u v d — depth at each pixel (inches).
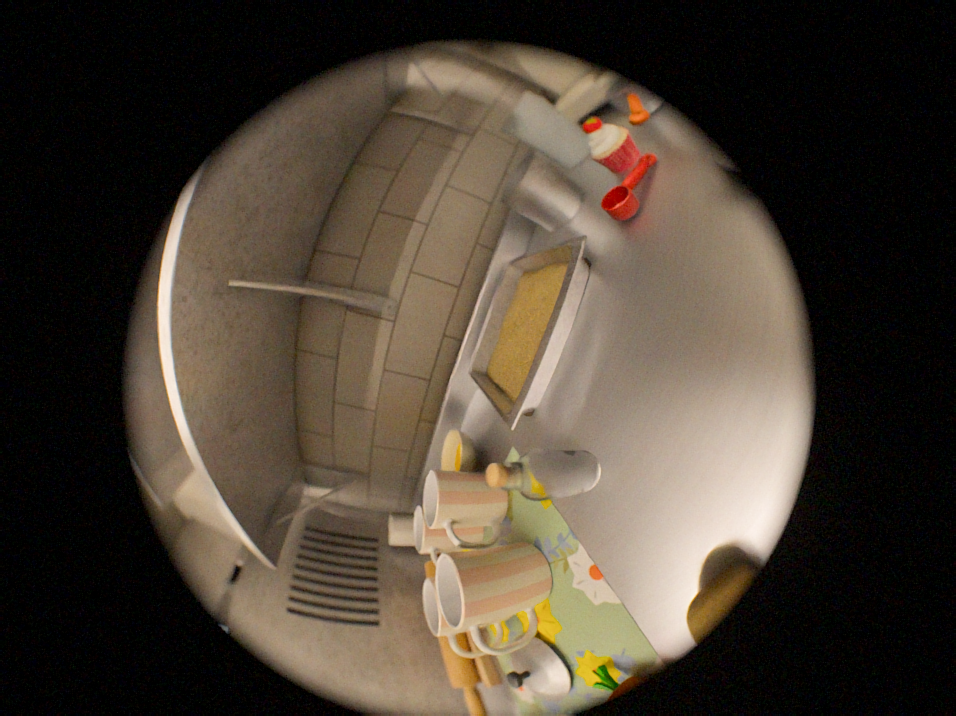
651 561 2.68
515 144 9.36
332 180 7.10
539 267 10.54
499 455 11.44
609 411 5.74
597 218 6.75
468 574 4.80
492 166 10.22
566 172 8.99
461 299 14.43
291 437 13.38
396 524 15.90
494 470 4.60
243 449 6.74
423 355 15.37
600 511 4.90
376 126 6.29
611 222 5.97
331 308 12.01
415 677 4.40
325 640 4.85
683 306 3.52
